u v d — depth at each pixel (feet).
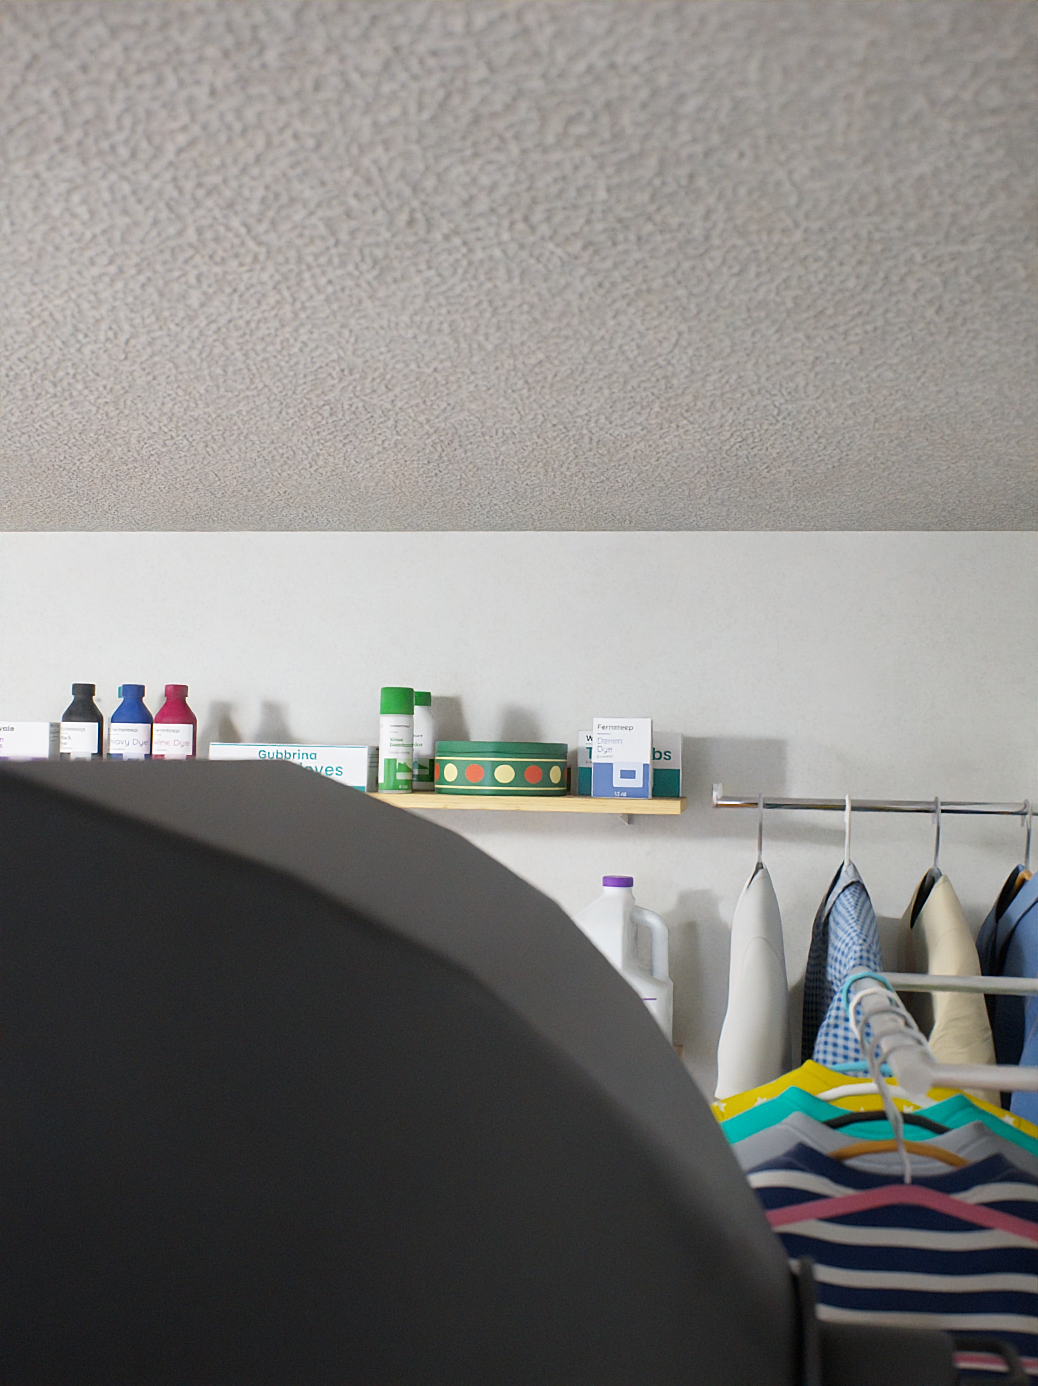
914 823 7.669
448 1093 2.361
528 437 5.631
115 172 3.114
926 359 4.432
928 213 3.254
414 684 8.052
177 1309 2.281
